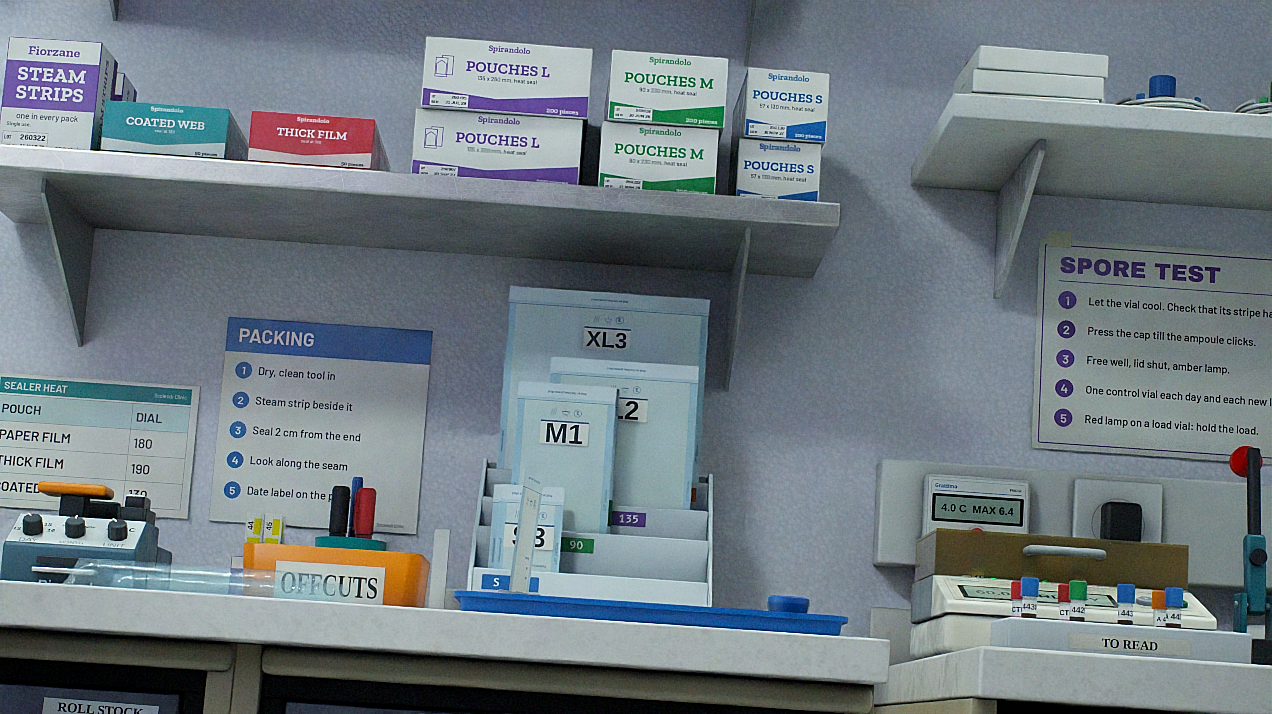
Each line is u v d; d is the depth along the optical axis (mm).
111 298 2215
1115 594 1901
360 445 2194
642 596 1994
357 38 2264
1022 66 2072
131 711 1602
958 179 2211
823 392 2217
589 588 1994
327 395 2201
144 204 2101
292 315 2216
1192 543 2156
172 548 2177
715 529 2192
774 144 2060
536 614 1618
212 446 2194
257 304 2217
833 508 2199
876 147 2258
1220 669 1559
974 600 1849
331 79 2256
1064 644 1672
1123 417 2217
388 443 2195
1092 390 2220
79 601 1552
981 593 1870
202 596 1555
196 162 1998
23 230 2224
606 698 1622
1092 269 2240
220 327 2213
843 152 2257
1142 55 2281
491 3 2273
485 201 2000
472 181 2002
